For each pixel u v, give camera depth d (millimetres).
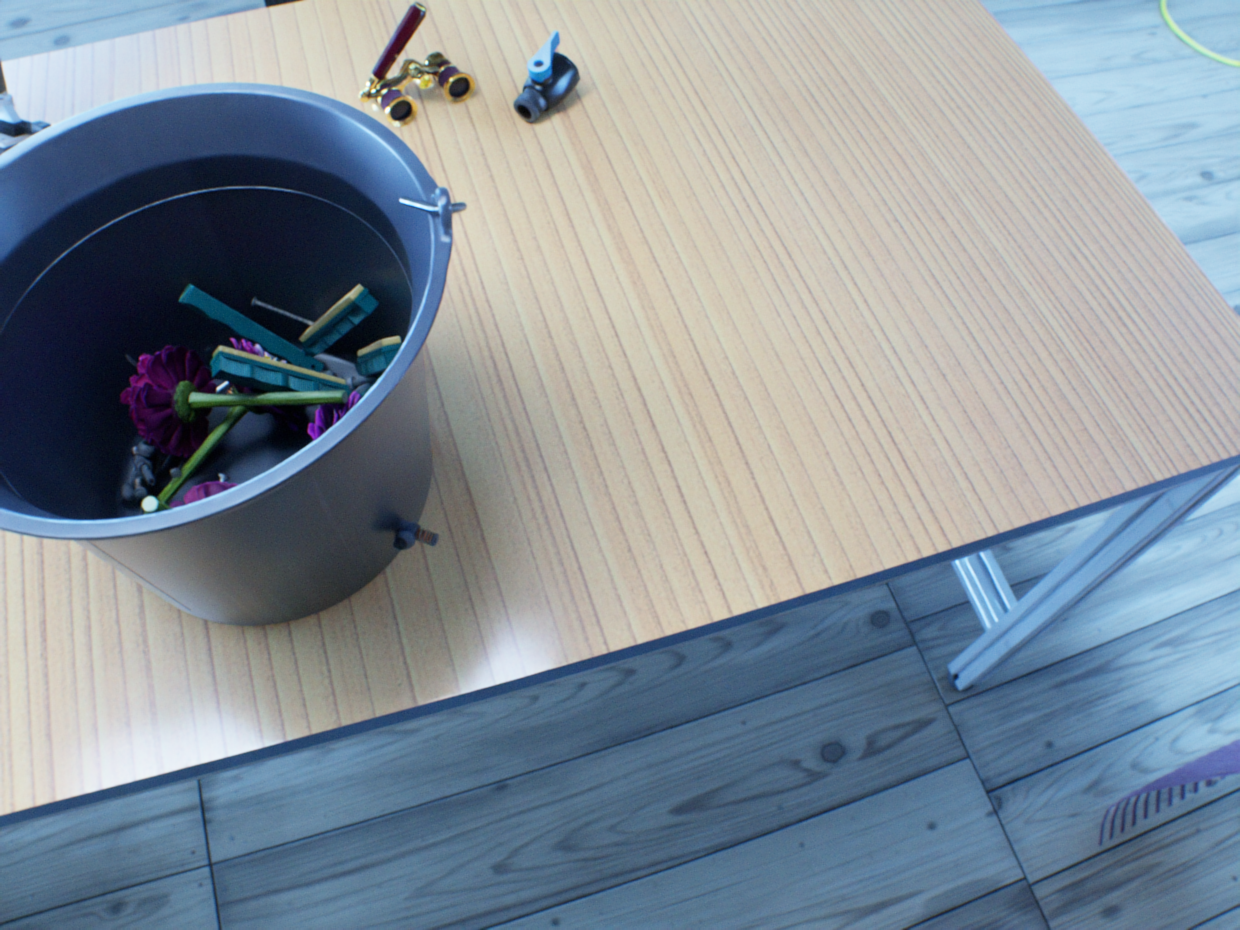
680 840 1284
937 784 1331
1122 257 811
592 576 640
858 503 675
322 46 923
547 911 1230
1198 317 779
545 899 1238
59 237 554
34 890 1208
